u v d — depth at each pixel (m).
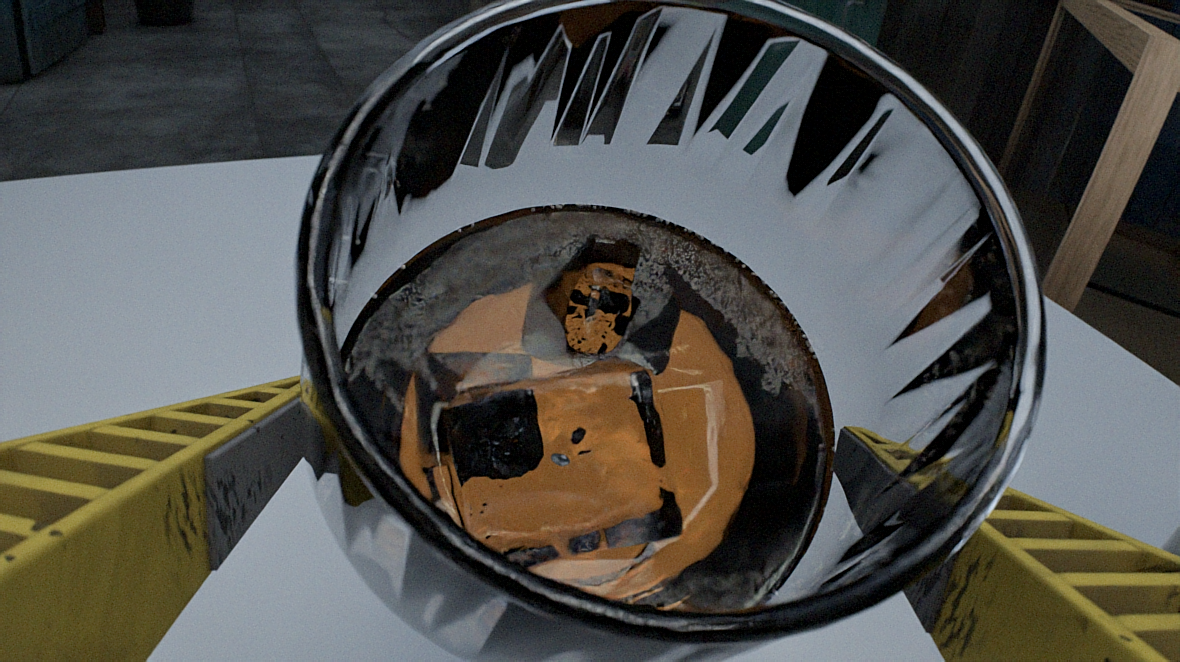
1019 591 0.075
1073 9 1.207
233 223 0.488
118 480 0.079
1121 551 0.081
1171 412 0.435
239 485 0.096
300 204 0.522
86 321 0.379
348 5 5.240
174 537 0.081
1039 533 0.091
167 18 4.317
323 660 0.242
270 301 0.417
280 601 0.259
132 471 0.079
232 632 0.245
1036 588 0.072
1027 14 1.803
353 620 0.257
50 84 3.283
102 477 0.079
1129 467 0.382
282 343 0.387
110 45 3.907
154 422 0.098
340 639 0.250
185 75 3.545
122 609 0.070
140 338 0.374
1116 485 0.368
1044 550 0.081
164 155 2.705
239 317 0.401
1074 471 0.375
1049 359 0.471
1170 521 0.347
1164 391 0.455
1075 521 0.091
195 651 0.236
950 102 1.851
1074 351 0.484
